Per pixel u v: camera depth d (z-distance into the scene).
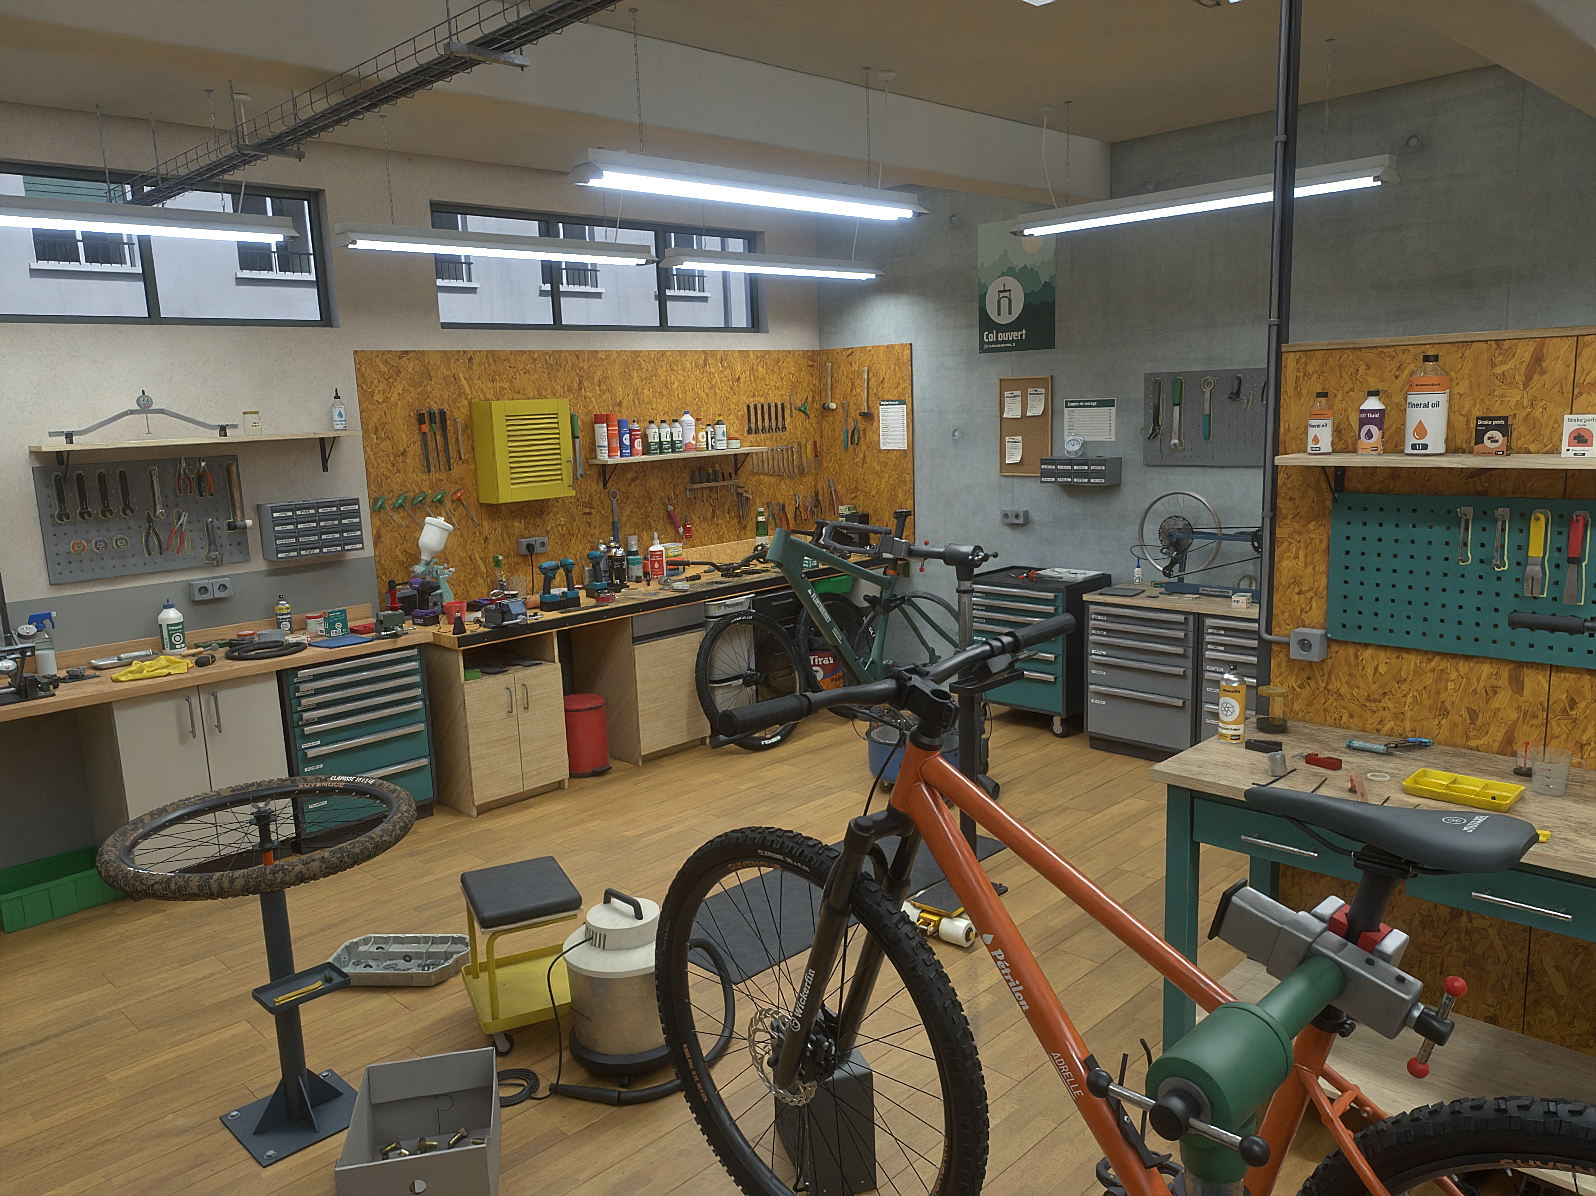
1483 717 2.841
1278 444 3.094
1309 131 5.212
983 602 6.255
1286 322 3.050
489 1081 2.971
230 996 3.746
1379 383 2.891
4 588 4.510
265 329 5.089
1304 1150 2.798
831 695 1.497
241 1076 3.290
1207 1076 0.970
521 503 6.067
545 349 6.079
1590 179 4.523
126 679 4.392
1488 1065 2.736
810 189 4.144
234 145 3.588
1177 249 5.721
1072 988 3.584
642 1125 2.992
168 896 2.601
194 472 4.930
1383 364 2.878
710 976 3.748
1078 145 5.677
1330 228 5.211
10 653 4.174
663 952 2.106
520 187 5.885
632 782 5.683
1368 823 1.178
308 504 5.139
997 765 5.721
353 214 5.308
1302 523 3.076
